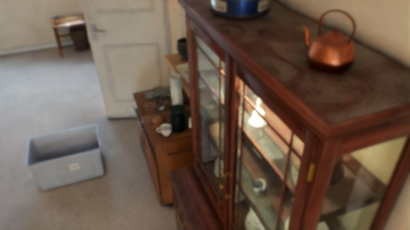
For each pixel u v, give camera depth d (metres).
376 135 0.704
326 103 0.664
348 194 0.896
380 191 0.902
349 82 0.731
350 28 0.955
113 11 3.008
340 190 0.909
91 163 2.830
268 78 0.769
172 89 2.277
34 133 3.504
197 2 1.276
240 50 0.892
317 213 0.792
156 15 3.040
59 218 2.579
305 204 0.780
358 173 0.960
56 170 2.744
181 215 1.836
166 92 2.696
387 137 0.722
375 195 0.891
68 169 2.782
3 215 2.617
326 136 0.634
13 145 3.345
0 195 2.792
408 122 0.719
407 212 0.903
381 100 0.667
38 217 2.592
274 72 0.780
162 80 3.424
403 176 0.842
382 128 0.697
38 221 2.560
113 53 3.244
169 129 2.281
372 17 0.874
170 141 2.225
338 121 0.613
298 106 0.675
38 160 2.974
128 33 3.132
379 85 0.717
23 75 4.632
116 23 3.076
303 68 0.793
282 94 0.724
